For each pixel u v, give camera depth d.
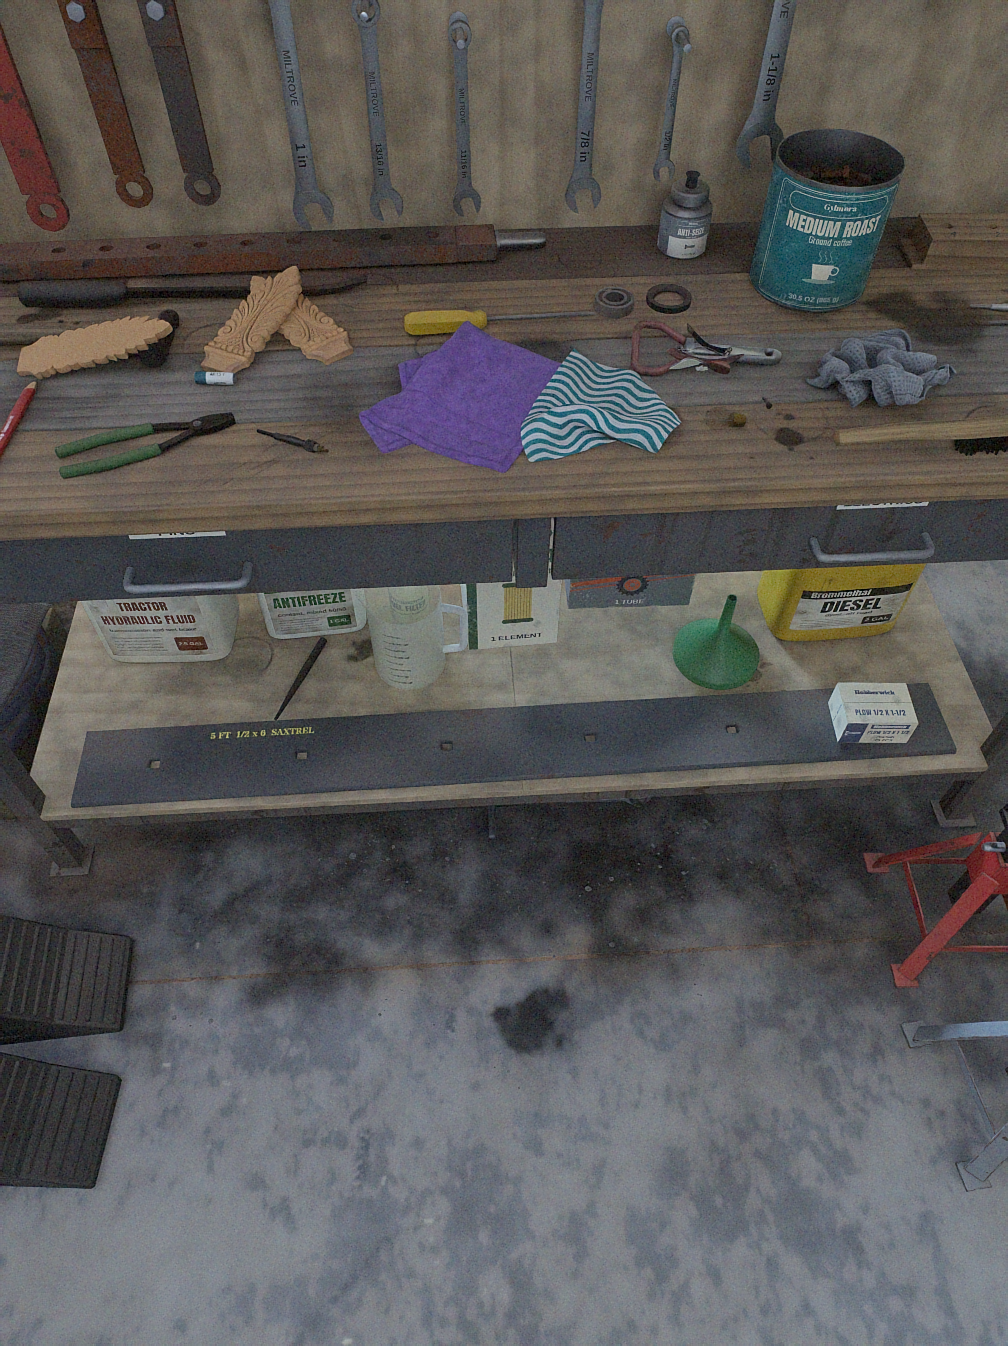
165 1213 1.408
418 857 1.757
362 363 1.182
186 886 1.723
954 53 1.221
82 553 1.110
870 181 1.205
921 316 1.242
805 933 1.669
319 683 1.751
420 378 1.103
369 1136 1.471
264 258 1.286
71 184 1.285
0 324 1.232
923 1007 1.591
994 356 1.191
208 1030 1.568
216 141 1.252
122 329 1.153
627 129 1.271
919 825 1.798
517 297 1.270
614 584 1.808
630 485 1.045
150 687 1.746
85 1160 1.426
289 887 1.721
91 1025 1.533
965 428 1.047
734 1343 1.313
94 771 1.622
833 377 1.120
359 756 1.640
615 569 1.187
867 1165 1.447
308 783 1.608
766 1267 1.367
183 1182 1.433
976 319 1.239
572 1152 1.458
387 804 1.627
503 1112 1.492
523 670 1.770
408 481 1.049
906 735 1.639
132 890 1.718
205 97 1.209
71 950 1.576
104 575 1.141
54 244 1.301
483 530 1.119
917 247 1.323
